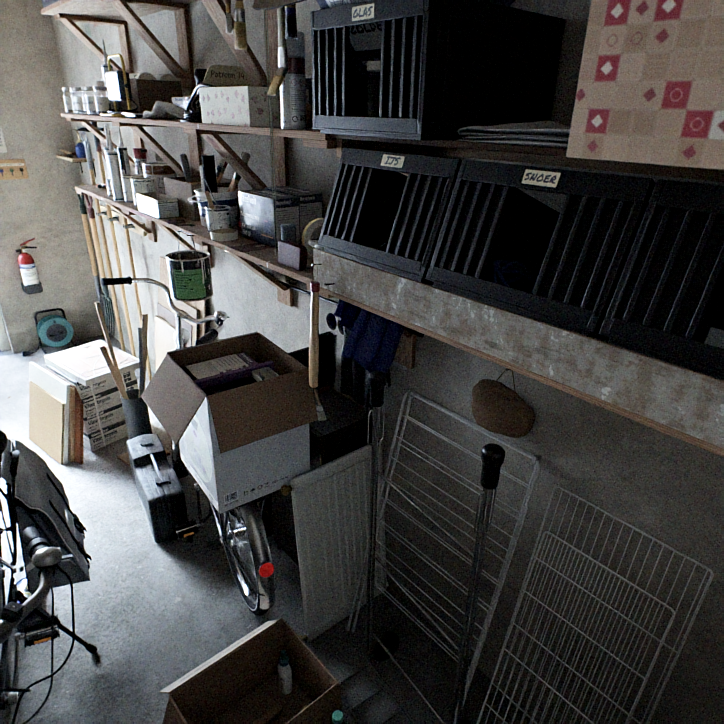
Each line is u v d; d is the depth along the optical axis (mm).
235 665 1742
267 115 1524
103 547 2436
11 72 3709
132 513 2644
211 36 2225
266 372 1783
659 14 555
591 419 1339
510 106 1096
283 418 1655
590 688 1566
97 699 1813
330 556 1993
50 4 2541
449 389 1693
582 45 1130
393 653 1976
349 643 2025
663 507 1255
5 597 2178
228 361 1846
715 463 1142
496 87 1051
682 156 572
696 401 768
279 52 1277
